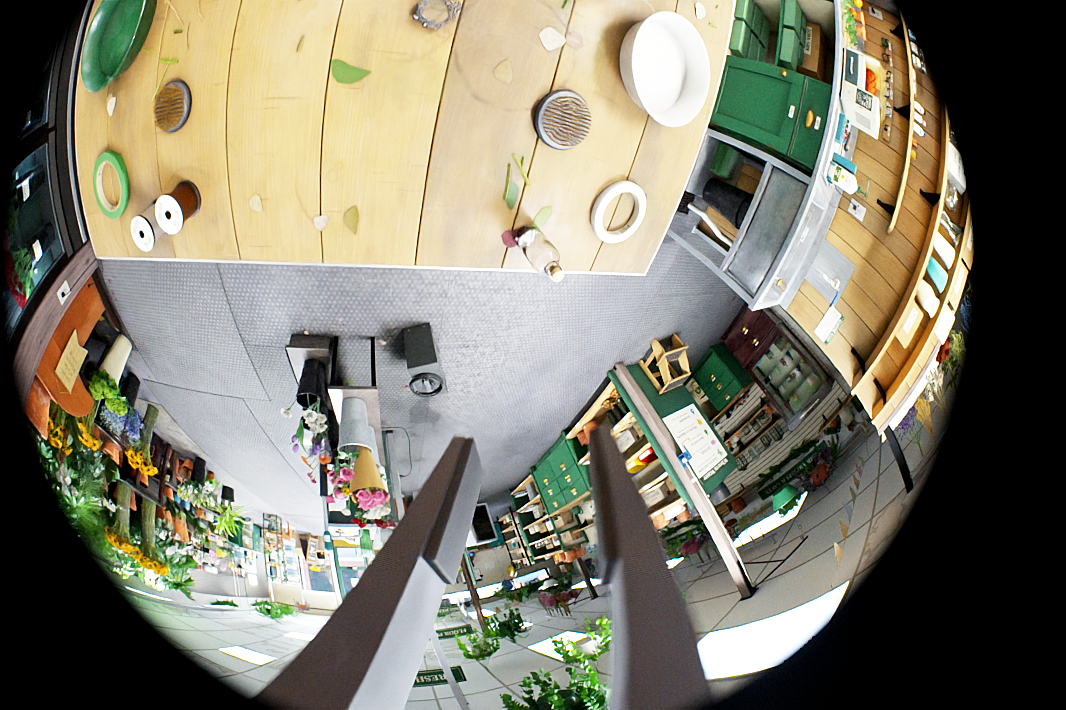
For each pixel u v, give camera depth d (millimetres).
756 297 1039
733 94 1062
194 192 247
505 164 368
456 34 261
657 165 429
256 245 324
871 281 621
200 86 187
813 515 808
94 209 160
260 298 1297
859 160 621
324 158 299
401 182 344
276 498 3023
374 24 230
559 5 259
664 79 338
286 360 1574
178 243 272
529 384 2409
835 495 706
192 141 218
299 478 2625
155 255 261
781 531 1100
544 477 3592
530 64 300
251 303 1294
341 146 298
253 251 327
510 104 324
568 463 3141
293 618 2407
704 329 3069
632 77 299
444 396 2182
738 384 2948
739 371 3157
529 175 385
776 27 828
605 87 335
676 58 319
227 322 1294
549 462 3525
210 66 180
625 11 272
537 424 2984
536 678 479
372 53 249
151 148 189
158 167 209
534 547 3672
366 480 976
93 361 889
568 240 465
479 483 59
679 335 2862
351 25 223
